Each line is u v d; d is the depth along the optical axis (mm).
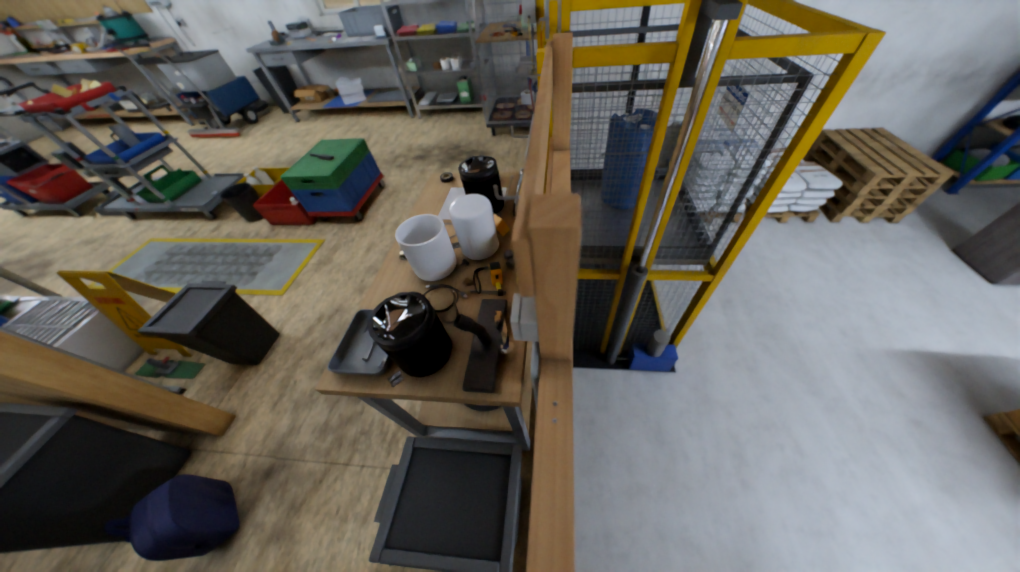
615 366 2929
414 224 979
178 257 2442
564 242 378
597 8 1920
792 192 3762
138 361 1827
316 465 1395
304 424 1519
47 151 4114
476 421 1304
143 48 3827
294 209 2483
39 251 2627
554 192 1040
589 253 1999
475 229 950
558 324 530
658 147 1393
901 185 3551
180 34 4084
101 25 4078
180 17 3937
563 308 491
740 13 1022
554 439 542
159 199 2663
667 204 1625
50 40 4269
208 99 3727
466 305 948
